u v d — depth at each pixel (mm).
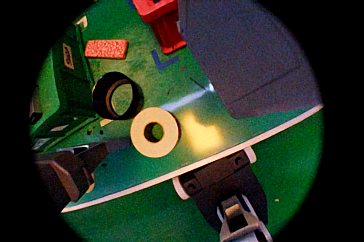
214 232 1031
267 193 962
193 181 848
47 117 185
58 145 327
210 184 850
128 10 291
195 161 265
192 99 266
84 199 313
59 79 194
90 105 263
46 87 328
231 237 478
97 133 303
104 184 301
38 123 190
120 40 277
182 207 1076
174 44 255
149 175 282
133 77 287
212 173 848
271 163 959
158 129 278
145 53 283
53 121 220
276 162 953
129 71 289
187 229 1069
